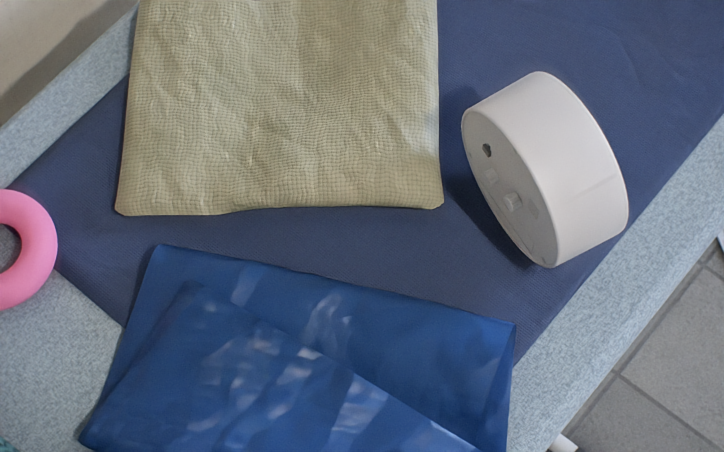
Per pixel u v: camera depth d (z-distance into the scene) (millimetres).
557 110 651
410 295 715
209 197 730
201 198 730
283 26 793
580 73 778
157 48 776
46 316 716
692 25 793
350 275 721
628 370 1624
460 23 796
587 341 705
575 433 1588
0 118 952
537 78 673
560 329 708
